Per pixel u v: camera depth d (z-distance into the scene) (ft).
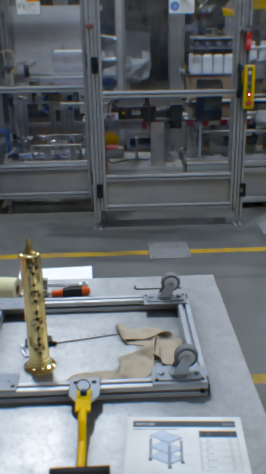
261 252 13.125
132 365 4.190
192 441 3.482
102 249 13.396
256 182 15.605
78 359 4.307
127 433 3.554
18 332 4.674
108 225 14.855
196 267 12.418
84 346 4.471
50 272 11.855
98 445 3.462
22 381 4.062
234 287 11.520
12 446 3.463
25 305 3.985
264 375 8.778
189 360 3.823
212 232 14.312
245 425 3.611
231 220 15.090
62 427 3.614
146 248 13.420
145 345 4.342
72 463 3.328
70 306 4.976
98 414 3.725
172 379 3.857
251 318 10.377
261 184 15.633
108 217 15.416
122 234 14.259
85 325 4.764
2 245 13.693
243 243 13.631
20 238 14.093
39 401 3.833
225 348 4.421
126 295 5.249
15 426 3.628
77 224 14.950
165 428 3.592
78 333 4.649
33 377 4.105
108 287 5.402
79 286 5.212
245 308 10.720
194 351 3.827
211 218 15.249
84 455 3.308
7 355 4.368
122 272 12.229
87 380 3.662
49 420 3.676
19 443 3.486
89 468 3.184
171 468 3.281
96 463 3.326
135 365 4.200
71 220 15.234
